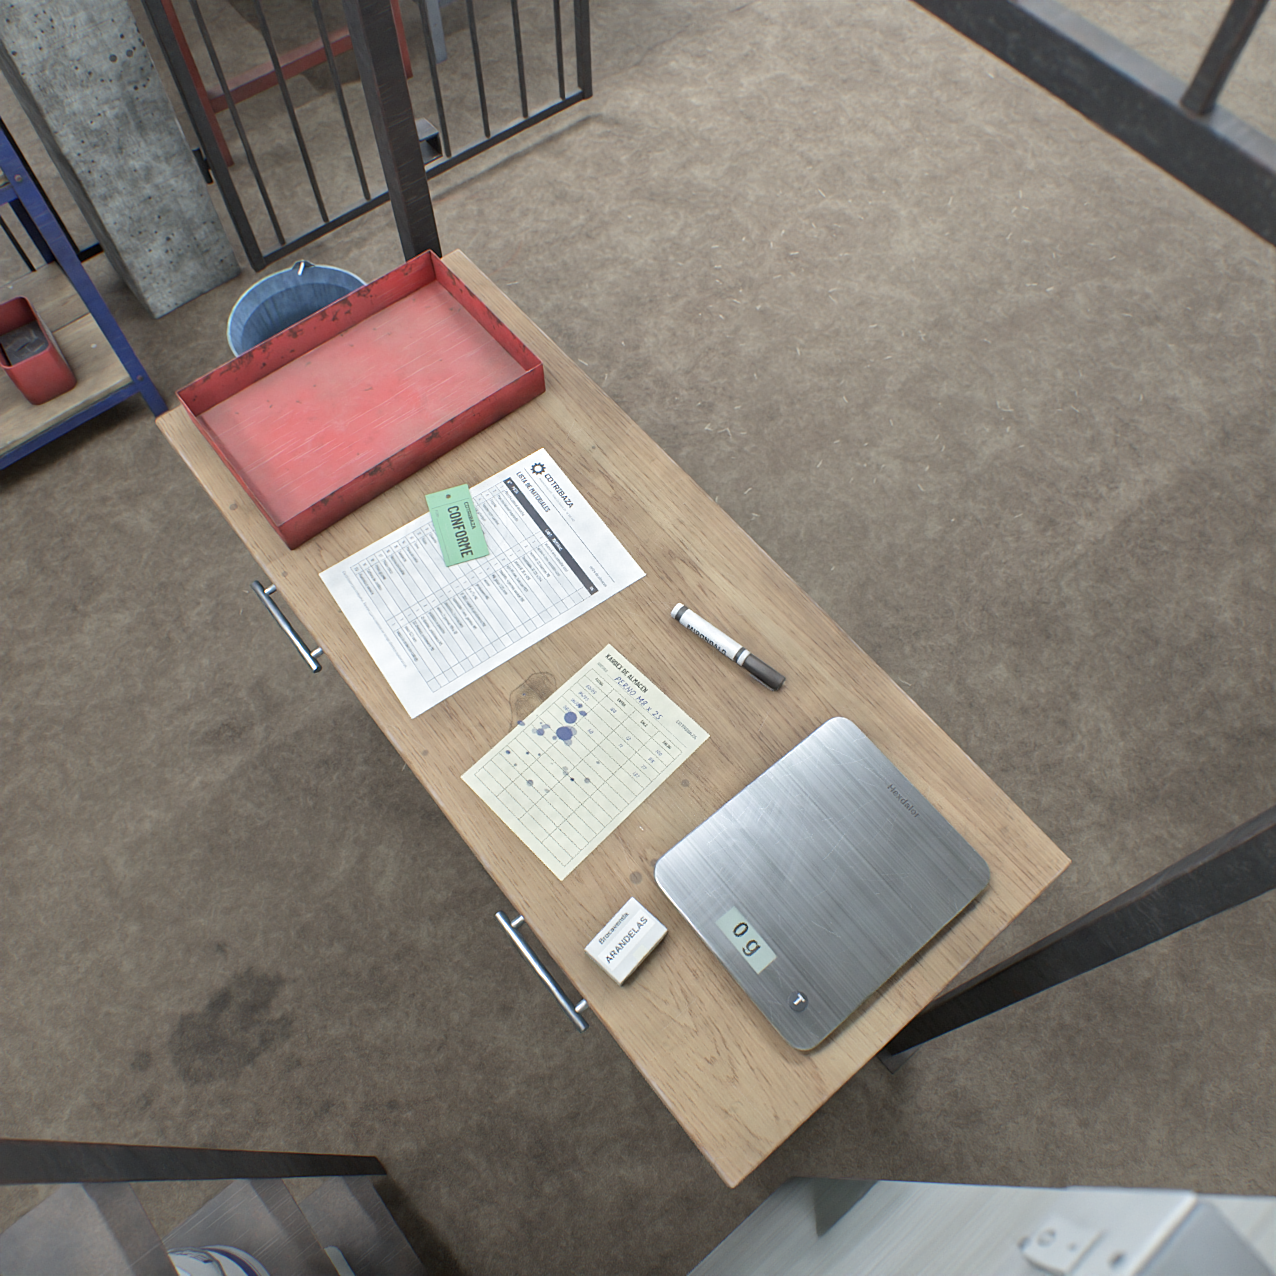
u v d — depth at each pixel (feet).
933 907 3.159
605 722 3.480
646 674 3.561
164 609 7.016
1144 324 8.230
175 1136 5.584
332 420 4.024
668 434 7.691
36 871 6.218
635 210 8.733
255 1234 3.778
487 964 6.008
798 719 3.493
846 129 9.223
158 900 6.150
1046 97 9.465
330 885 6.201
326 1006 5.895
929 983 3.117
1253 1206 1.368
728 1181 2.878
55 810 6.387
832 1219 3.601
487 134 8.712
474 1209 5.446
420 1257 5.344
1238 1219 1.370
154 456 7.578
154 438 7.650
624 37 9.785
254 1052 5.781
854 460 7.602
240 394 4.079
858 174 8.960
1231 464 7.627
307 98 9.366
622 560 3.757
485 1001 5.917
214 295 8.283
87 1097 5.664
